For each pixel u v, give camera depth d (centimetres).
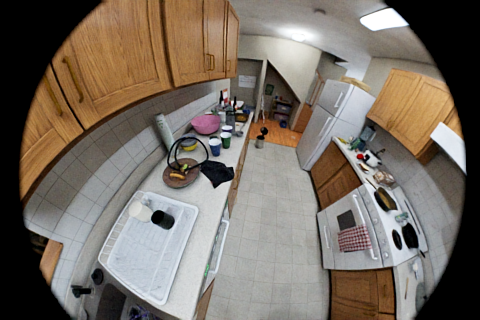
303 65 187.8
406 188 55.0
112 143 36.0
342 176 112.5
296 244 117.8
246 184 174.6
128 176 48.9
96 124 15.0
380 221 50.9
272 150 244.1
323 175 152.8
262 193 165.6
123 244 33.7
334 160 131.5
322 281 85.9
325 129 138.4
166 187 58.6
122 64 14.3
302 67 192.1
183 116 88.8
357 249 58.8
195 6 20.4
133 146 49.1
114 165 39.2
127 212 44.5
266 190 169.8
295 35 114.3
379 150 95.3
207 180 64.8
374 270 42.6
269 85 307.5
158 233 41.3
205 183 63.2
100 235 29.7
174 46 26.3
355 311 34.4
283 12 62.7
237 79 281.6
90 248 22.7
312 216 143.9
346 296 51.9
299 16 62.6
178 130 85.9
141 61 19.0
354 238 66.2
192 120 95.0
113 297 19.4
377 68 71.1
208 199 56.5
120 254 30.3
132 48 13.9
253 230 128.0
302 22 74.1
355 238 65.3
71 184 18.2
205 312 56.5
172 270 32.2
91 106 11.5
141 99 26.2
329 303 66.6
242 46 180.7
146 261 32.2
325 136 142.8
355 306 37.7
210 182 64.0
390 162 78.3
